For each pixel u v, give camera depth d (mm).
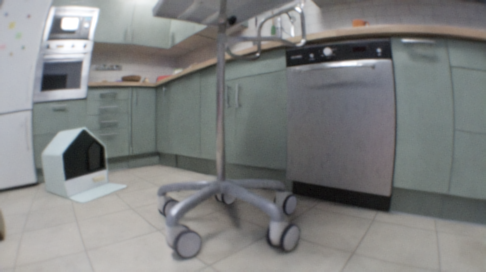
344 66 898
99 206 1031
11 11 650
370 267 558
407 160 828
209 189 781
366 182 966
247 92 1395
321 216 992
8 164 1002
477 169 578
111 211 982
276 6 812
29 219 693
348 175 1025
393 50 778
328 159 1088
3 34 680
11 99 950
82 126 1652
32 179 1217
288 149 1238
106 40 1822
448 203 735
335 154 1059
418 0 924
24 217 696
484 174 551
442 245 567
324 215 1001
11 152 1022
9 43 772
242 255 687
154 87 2203
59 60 1300
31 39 954
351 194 1105
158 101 2216
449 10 777
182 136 1949
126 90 1959
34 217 730
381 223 853
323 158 1105
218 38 762
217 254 689
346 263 601
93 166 1531
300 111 1156
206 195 758
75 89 1510
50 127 1383
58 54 1244
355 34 855
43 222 708
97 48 1919
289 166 1248
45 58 1174
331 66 939
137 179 1692
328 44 1000
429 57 663
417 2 936
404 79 776
